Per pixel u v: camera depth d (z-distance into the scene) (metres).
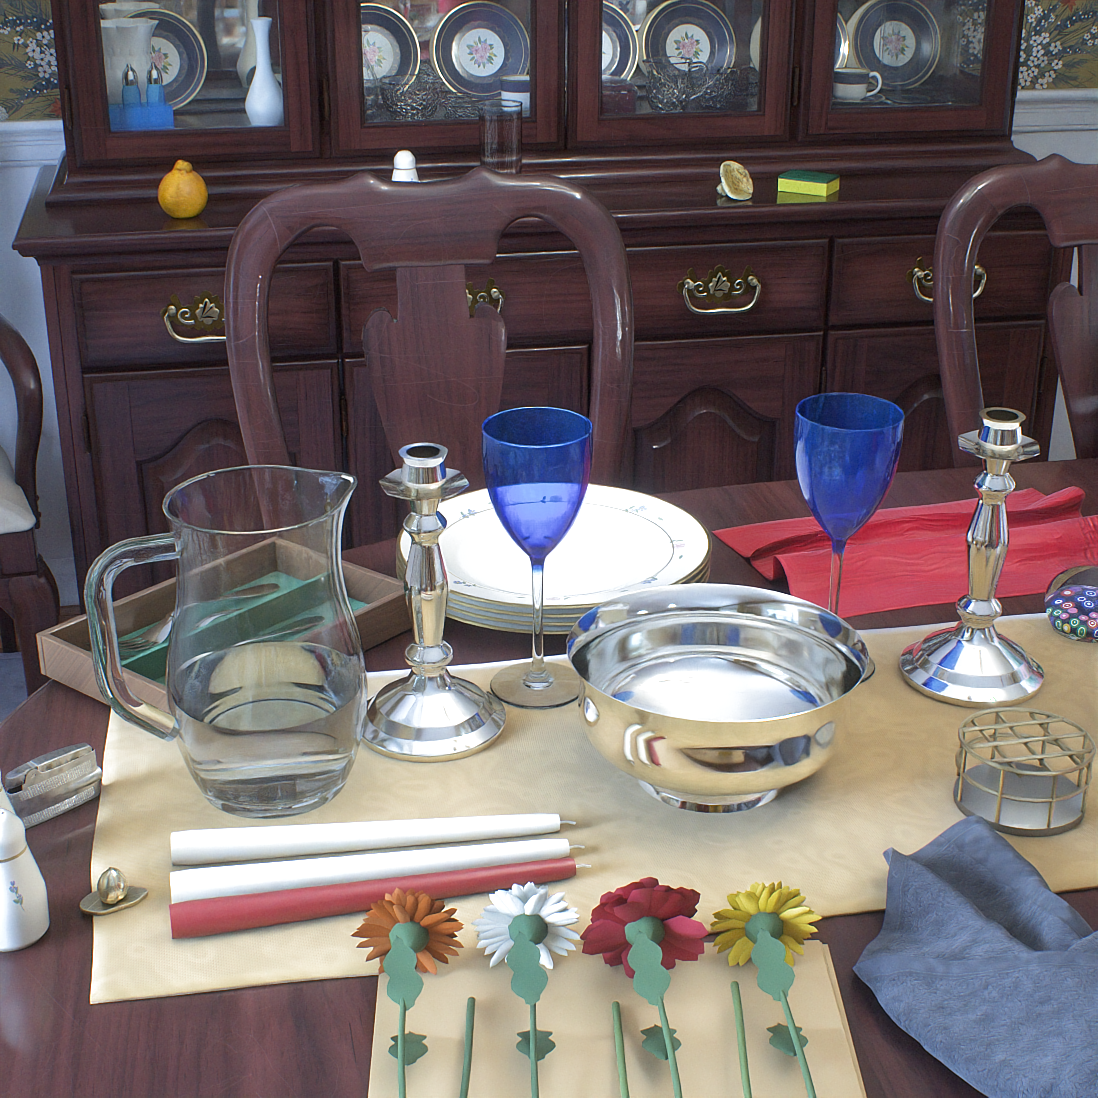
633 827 1.135
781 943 0.948
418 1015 0.954
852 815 1.149
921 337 2.677
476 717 1.232
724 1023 0.949
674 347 2.603
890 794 1.173
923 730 1.254
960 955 0.975
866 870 1.088
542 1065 0.917
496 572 1.441
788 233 2.586
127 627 1.376
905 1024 0.937
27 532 2.390
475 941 1.019
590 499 1.566
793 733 1.092
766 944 0.952
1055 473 1.736
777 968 0.943
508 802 1.163
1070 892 1.071
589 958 1.000
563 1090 0.900
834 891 1.067
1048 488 1.698
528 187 1.683
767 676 1.250
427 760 1.208
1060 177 1.756
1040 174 1.750
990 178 1.739
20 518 2.377
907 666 1.325
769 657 1.250
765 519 1.621
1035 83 3.175
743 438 2.686
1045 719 1.168
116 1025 0.951
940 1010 0.934
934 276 1.746
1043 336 2.726
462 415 1.701
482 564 1.456
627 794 1.173
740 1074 0.911
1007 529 1.273
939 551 1.512
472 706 1.236
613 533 1.518
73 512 2.534
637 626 1.238
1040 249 2.658
